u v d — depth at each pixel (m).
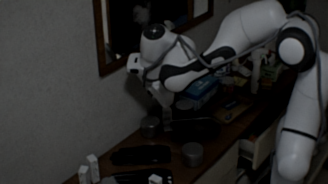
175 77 1.276
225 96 1.933
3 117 1.236
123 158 1.599
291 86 2.263
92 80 1.506
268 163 2.242
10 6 1.156
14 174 1.325
